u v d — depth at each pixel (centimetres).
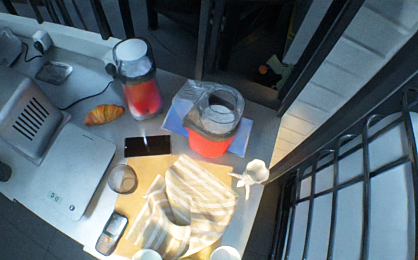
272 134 79.1
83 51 85.5
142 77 57.2
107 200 63.7
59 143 64.8
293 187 140.2
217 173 70.7
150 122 76.8
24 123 52.2
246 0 127.8
